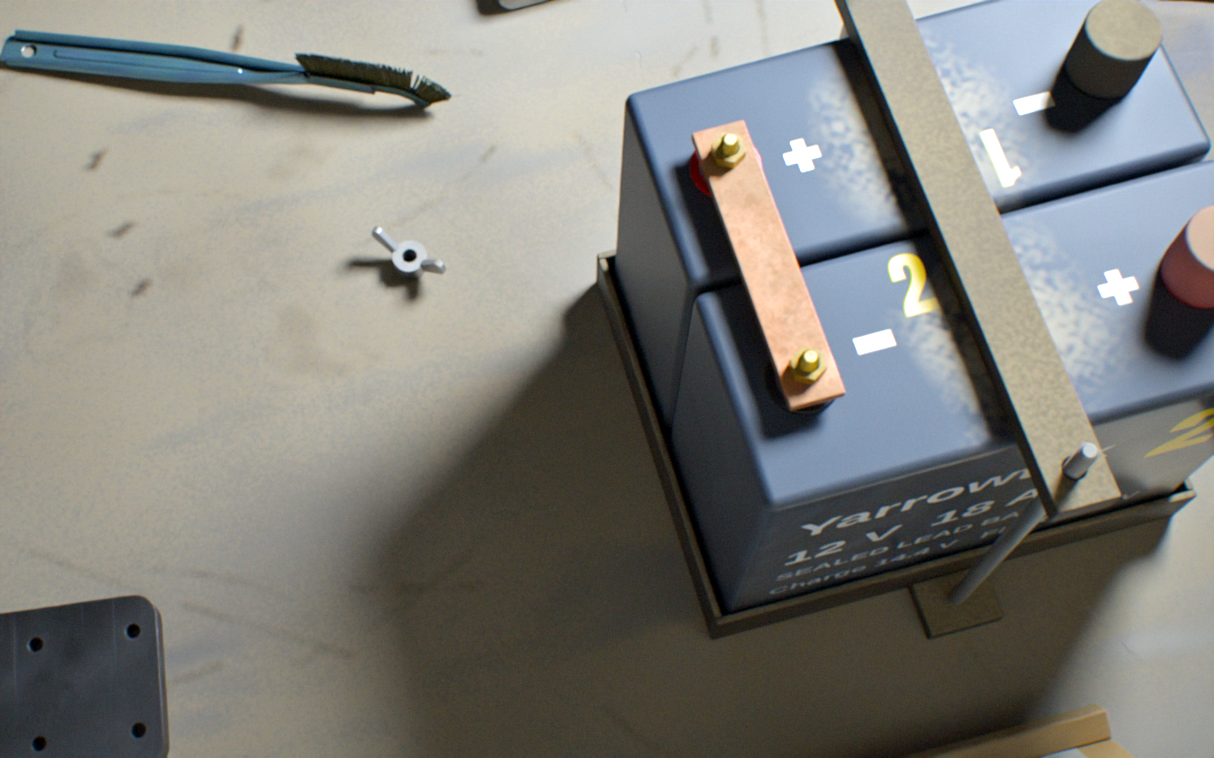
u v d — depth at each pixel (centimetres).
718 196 54.5
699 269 54.7
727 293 54.3
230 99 77.5
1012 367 51.6
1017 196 54.9
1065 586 66.1
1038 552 66.7
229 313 73.4
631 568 67.8
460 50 77.5
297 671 67.3
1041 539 64.4
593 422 70.2
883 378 52.8
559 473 69.5
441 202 74.6
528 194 74.4
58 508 70.6
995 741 62.3
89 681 66.7
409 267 72.5
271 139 76.5
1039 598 66.0
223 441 71.2
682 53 76.5
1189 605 65.5
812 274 54.3
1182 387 51.9
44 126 77.7
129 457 71.3
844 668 65.6
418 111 76.4
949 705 64.8
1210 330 52.6
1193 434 56.4
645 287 63.4
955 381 52.6
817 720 65.0
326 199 75.1
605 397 70.6
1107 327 52.9
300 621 68.0
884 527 57.5
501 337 72.0
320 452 70.7
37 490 71.0
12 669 67.1
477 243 73.7
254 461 70.7
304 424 71.2
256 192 75.5
